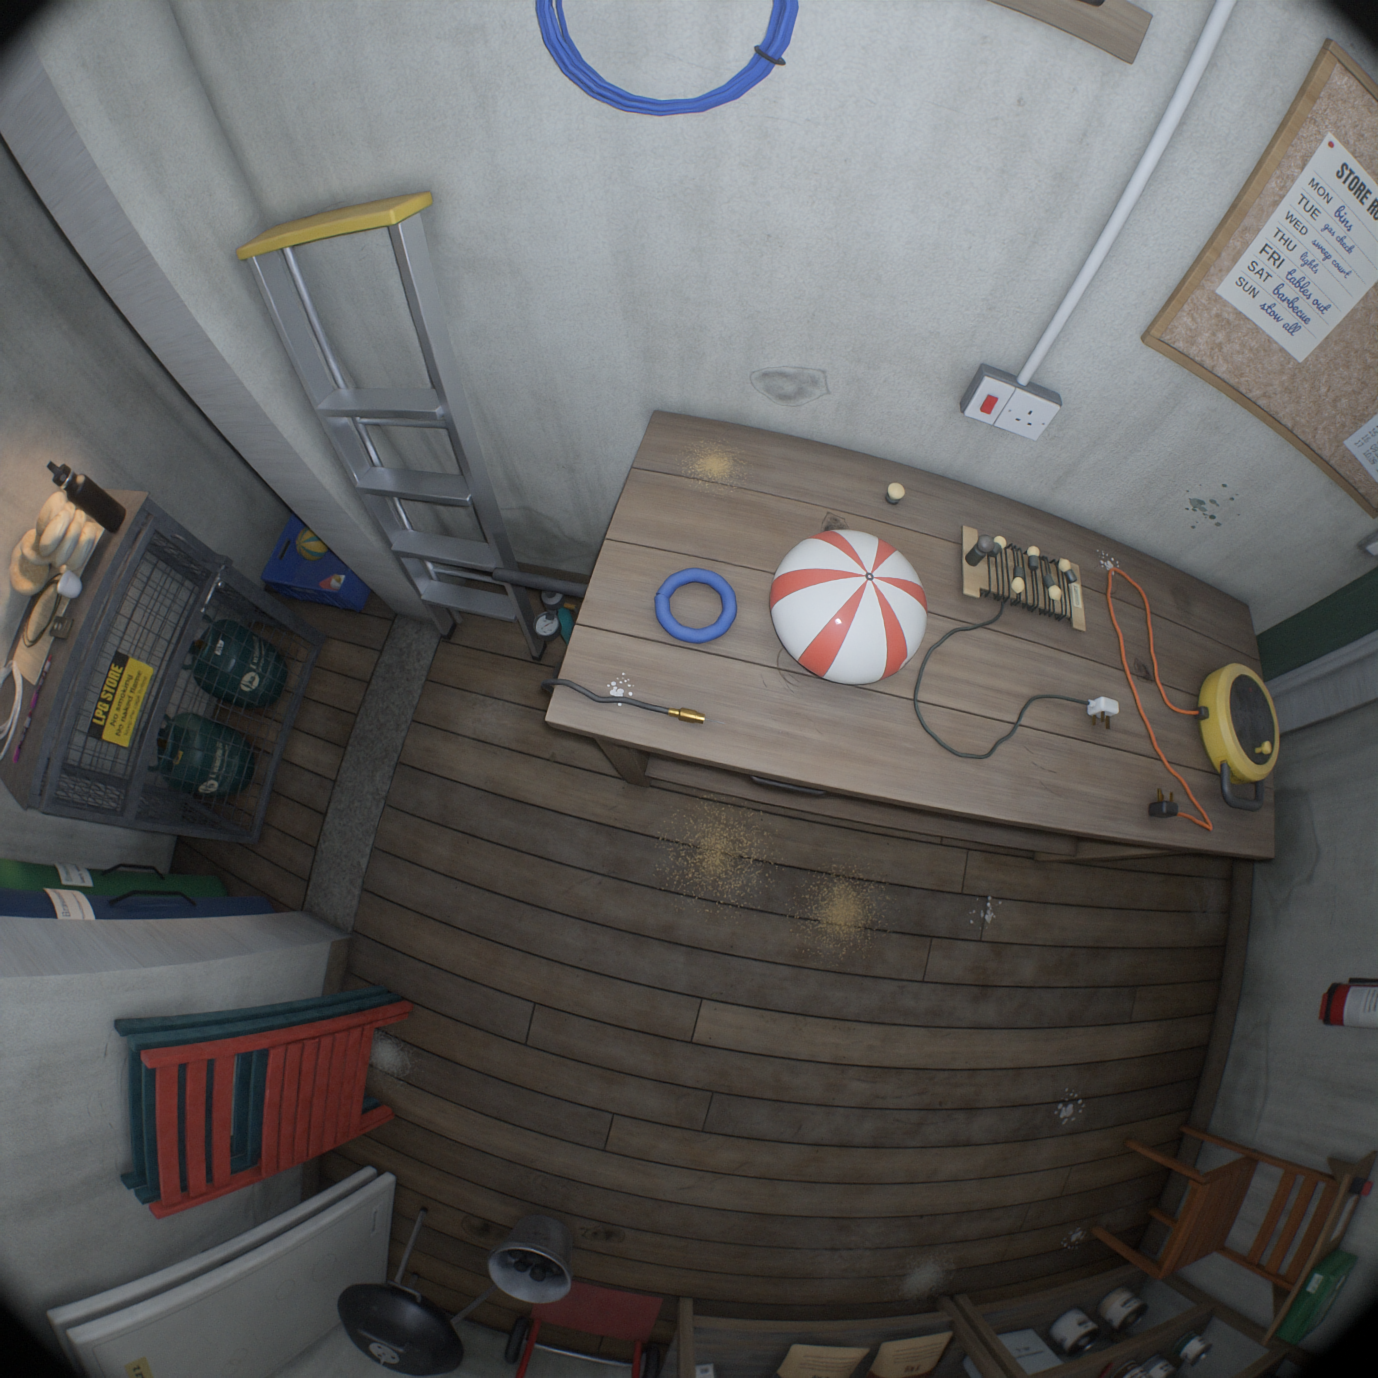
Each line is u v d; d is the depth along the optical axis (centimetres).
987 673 76.5
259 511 162.6
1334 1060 58.5
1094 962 134.8
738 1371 74.1
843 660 64.2
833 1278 98.7
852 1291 95.9
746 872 147.3
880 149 40.2
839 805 132.1
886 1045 129.4
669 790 155.7
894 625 62.9
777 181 47.8
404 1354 49.0
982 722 73.9
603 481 117.9
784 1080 126.4
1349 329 25.0
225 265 50.5
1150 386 54.6
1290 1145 56.0
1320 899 93.4
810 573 65.1
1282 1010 91.2
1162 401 55.6
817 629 64.0
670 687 74.9
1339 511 49.7
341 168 46.5
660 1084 125.7
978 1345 62.4
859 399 79.4
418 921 139.1
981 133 33.9
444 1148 114.1
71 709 68.7
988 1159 112.7
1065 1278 86.2
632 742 72.4
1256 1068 89.8
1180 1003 125.9
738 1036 131.2
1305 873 104.3
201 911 102.8
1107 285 44.5
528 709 161.9
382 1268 89.0
